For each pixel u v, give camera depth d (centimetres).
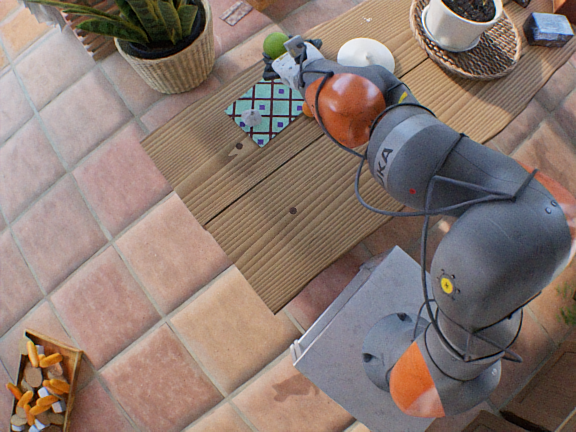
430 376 64.9
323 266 113.1
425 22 127.2
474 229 42.1
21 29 190.4
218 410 154.4
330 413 154.9
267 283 111.8
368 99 65.6
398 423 107.8
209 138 119.9
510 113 123.9
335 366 111.1
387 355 97.2
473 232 41.9
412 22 126.4
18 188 171.4
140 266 165.5
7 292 161.4
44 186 171.8
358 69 68.5
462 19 106.9
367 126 66.9
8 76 184.0
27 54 186.9
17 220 168.4
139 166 174.2
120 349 158.3
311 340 147.5
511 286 39.9
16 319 159.1
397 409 108.7
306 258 113.4
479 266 40.4
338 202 116.7
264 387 156.7
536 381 148.1
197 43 150.9
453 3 110.1
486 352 54.2
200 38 151.0
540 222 40.2
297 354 122.0
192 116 121.3
